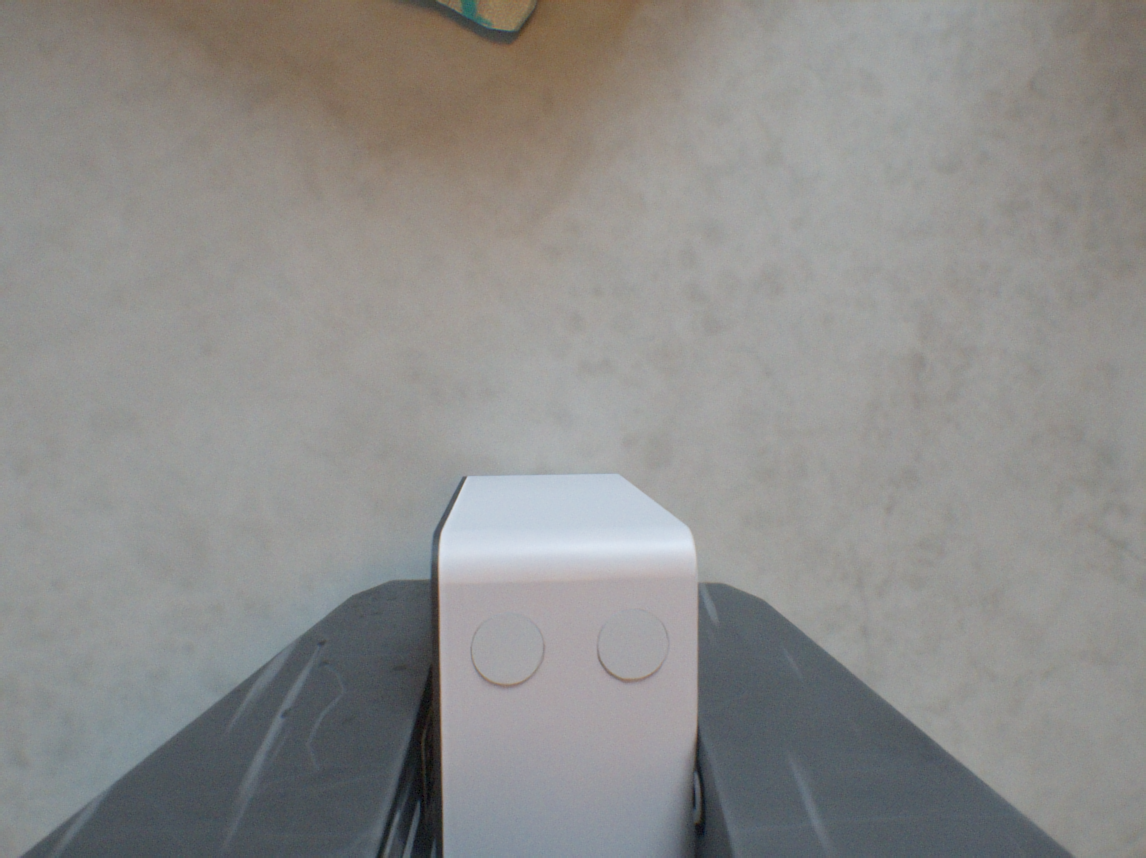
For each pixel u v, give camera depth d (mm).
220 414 139
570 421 144
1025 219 149
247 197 137
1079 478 154
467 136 139
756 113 144
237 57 135
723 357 146
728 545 149
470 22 138
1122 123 150
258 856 66
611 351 144
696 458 147
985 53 147
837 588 151
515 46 139
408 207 139
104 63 133
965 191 148
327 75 137
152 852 67
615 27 140
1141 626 157
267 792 74
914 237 148
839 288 147
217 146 136
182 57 134
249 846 67
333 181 138
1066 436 153
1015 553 154
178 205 136
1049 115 149
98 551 139
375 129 138
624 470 146
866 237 147
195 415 138
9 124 133
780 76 144
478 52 139
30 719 139
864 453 150
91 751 141
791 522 149
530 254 142
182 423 138
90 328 136
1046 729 157
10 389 135
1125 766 159
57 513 138
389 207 139
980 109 147
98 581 139
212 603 141
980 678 155
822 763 79
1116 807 159
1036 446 153
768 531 149
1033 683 156
